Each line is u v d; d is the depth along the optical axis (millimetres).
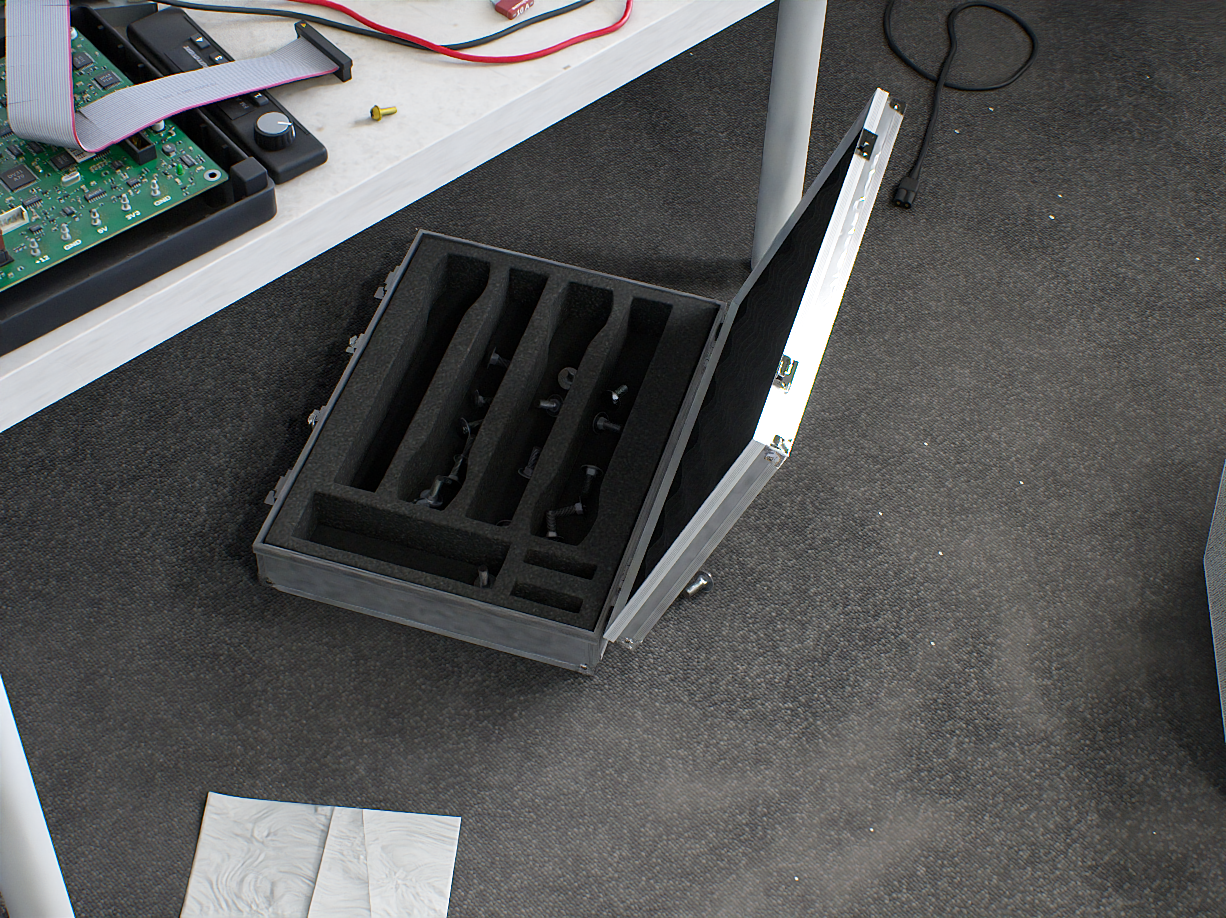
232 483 1972
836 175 1900
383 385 1985
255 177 1112
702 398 1973
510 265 2079
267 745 1796
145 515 1945
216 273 1120
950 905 1723
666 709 1832
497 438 1942
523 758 1796
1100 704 1849
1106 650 1885
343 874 1722
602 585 1843
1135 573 1940
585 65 1228
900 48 2392
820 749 1811
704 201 2227
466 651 1863
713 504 1639
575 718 1823
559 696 1836
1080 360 2103
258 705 1821
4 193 1112
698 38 1287
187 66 1192
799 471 2002
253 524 1943
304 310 2111
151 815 1751
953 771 1802
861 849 1752
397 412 2019
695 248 2183
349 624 1877
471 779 1782
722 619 1893
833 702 1842
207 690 1829
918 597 1915
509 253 2090
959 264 2181
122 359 1111
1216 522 1887
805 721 1829
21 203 1108
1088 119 2327
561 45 1227
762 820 1766
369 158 1168
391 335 2017
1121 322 2137
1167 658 1882
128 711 1813
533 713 1825
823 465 2008
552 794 1775
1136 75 2376
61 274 1101
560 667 1855
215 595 1892
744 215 2216
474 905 1709
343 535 1926
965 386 2076
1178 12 2448
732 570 1927
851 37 2402
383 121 1187
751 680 1853
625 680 1849
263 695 1827
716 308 2062
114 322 1090
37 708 1812
